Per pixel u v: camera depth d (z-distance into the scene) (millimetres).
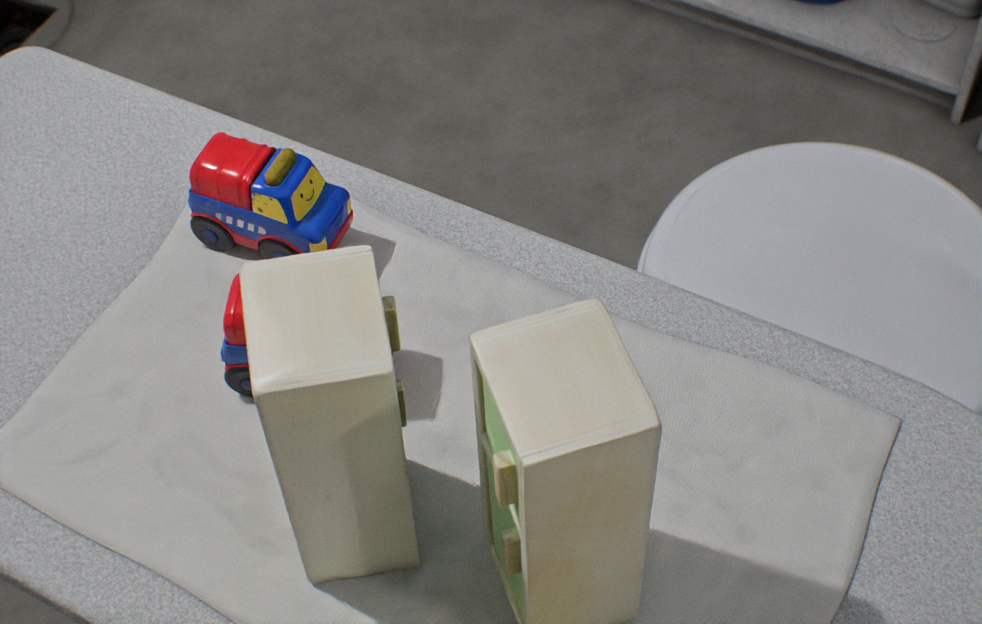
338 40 2370
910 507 838
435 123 2247
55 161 1027
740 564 819
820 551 822
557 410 640
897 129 2219
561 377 651
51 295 952
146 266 963
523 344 663
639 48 2340
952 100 2231
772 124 2230
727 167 1521
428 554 829
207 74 2331
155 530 841
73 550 835
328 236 923
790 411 881
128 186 1010
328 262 694
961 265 1432
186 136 1038
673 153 2197
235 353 859
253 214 918
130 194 1005
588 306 675
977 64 2115
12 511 852
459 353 914
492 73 2312
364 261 694
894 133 2214
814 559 819
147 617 808
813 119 2235
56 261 970
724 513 840
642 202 2139
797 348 911
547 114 2253
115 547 834
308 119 2261
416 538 793
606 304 936
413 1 2424
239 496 855
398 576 821
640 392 645
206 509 849
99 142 1037
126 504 852
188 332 929
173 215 992
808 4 2289
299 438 686
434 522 842
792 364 903
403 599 812
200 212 943
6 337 932
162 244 975
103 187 1010
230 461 870
